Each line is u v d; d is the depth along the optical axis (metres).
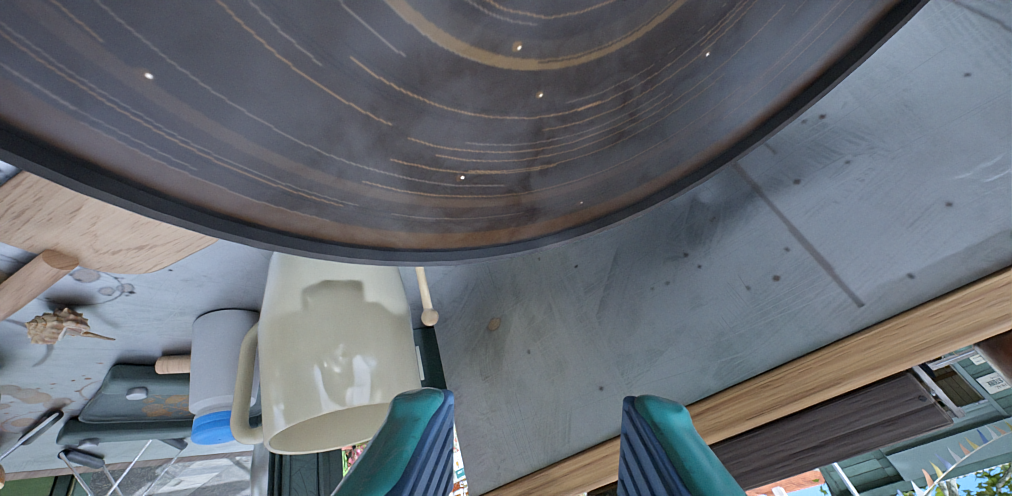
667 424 0.073
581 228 0.254
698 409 0.232
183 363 0.379
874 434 0.194
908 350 0.188
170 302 0.327
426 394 0.081
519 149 0.184
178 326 0.355
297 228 0.180
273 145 0.144
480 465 0.326
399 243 0.211
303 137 0.145
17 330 0.299
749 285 0.249
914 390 0.190
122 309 0.316
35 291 0.250
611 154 0.207
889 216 0.219
